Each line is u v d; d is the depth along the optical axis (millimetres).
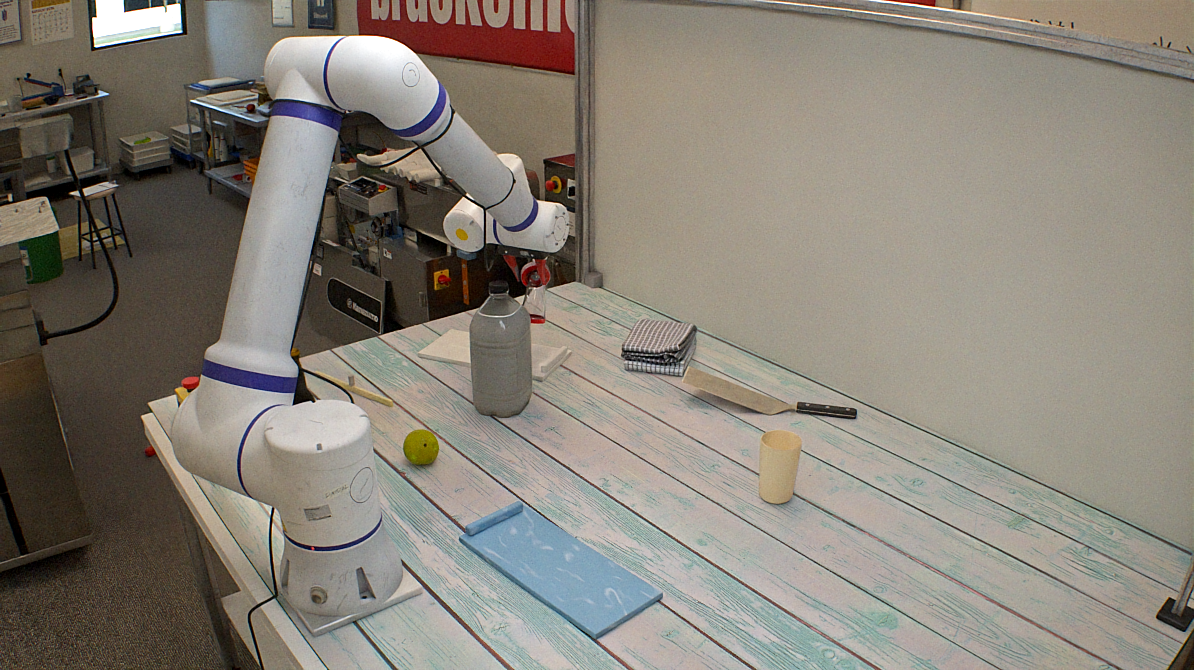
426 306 3768
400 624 1360
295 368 1437
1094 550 1487
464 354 2232
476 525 1558
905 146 1782
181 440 1387
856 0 1726
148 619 2502
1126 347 1502
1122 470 1558
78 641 2374
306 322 4609
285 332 1418
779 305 2173
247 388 1365
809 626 1355
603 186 2577
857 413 1981
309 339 4412
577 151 2562
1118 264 1478
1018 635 1303
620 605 1392
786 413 1984
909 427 1920
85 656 2319
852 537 1565
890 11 1682
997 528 1569
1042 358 1652
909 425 1928
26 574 2633
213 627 2239
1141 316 1464
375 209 3882
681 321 2453
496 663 1288
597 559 1500
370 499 1348
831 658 1288
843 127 1891
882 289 1923
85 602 2541
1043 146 1539
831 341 2073
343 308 4261
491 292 1907
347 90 1359
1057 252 1573
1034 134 1547
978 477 1730
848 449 1841
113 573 2688
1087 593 1380
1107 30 2302
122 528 2920
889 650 1296
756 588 1444
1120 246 1466
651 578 1473
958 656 1272
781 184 2070
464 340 2308
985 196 1667
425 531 1587
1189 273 1368
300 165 1391
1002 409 1752
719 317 2346
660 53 2260
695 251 2353
